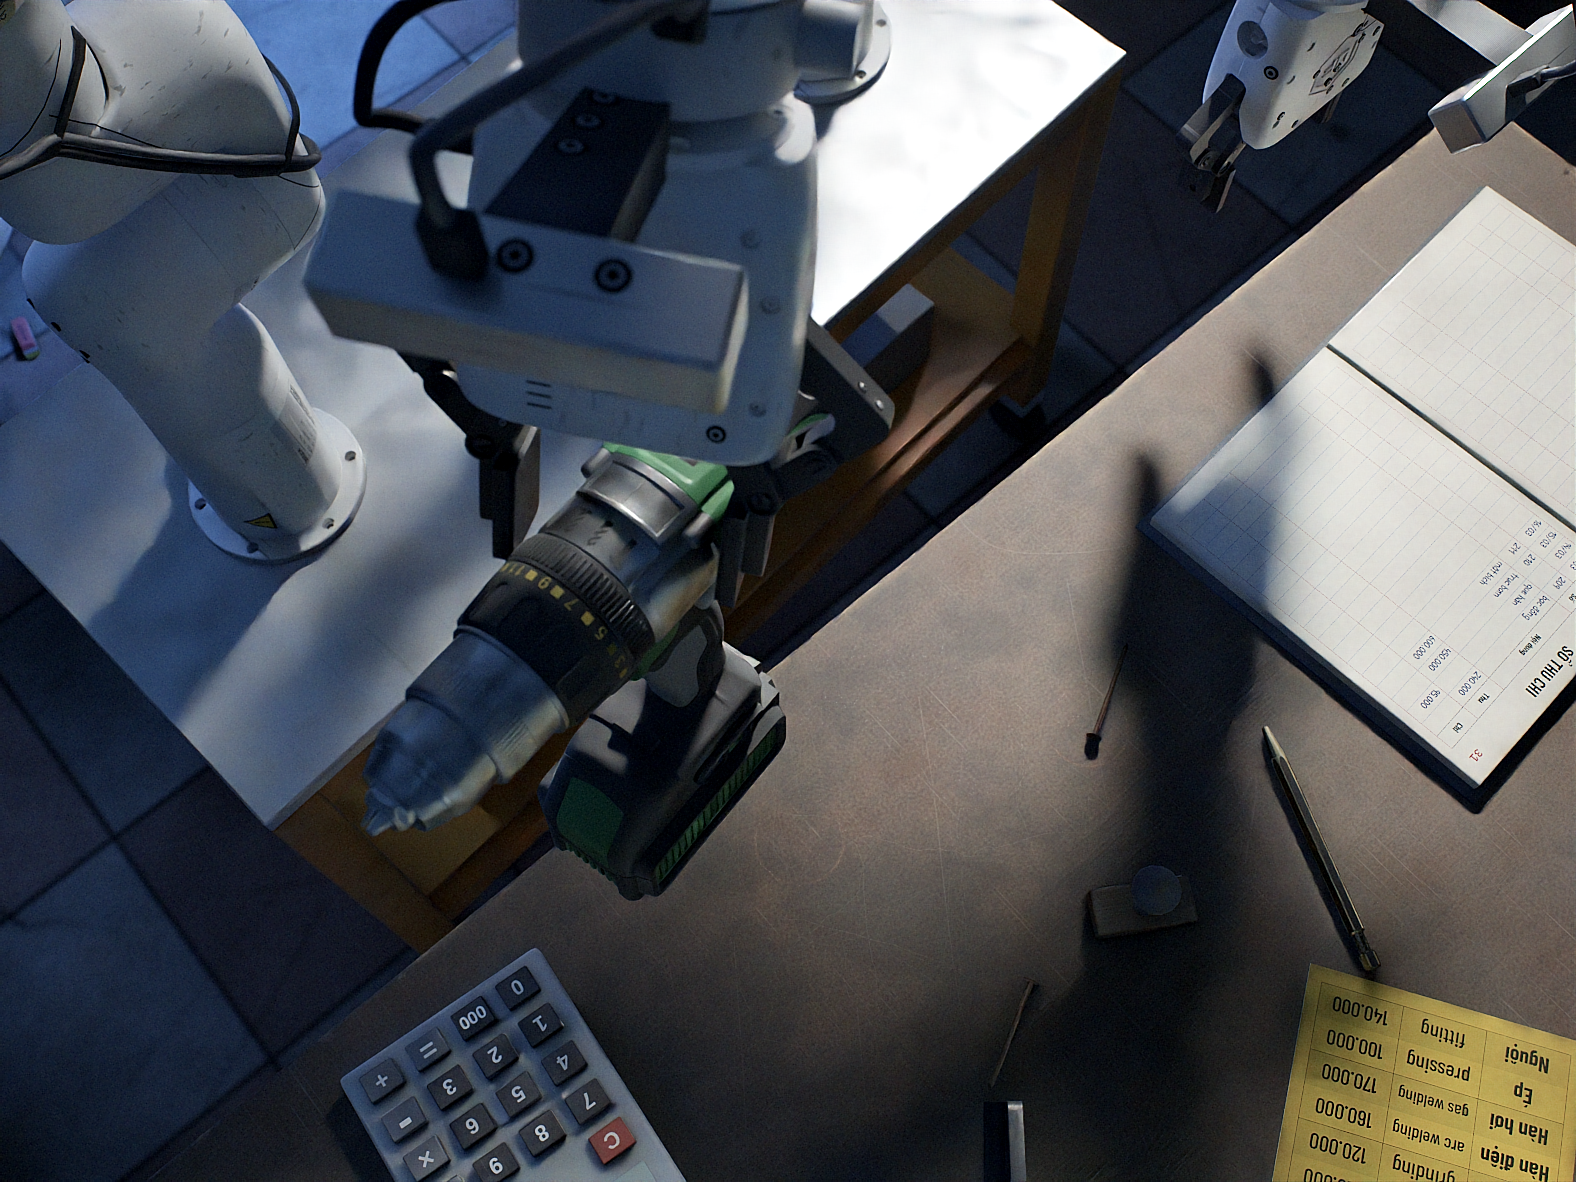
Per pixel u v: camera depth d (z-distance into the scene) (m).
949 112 1.284
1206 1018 0.872
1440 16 0.794
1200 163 0.904
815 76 1.282
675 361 0.330
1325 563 0.964
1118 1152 0.846
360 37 2.122
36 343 1.946
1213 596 0.969
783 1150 0.850
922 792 0.925
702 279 0.335
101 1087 1.600
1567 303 1.030
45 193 0.788
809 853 0.913
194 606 1.129
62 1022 1.626
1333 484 0.985
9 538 1.153
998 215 1.988
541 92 0.425
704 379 0.335
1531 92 0.782
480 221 0.338
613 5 0.384
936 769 0.931
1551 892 0.895
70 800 1.718
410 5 0.397
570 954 0.893
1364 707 0.937
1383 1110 0.849
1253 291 1.054
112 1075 1.604
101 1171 1.569
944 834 0.915
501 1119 0.844
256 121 0.853
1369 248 1.065
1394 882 0.899
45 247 0.876
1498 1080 0.854
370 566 1.138
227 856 1.690
